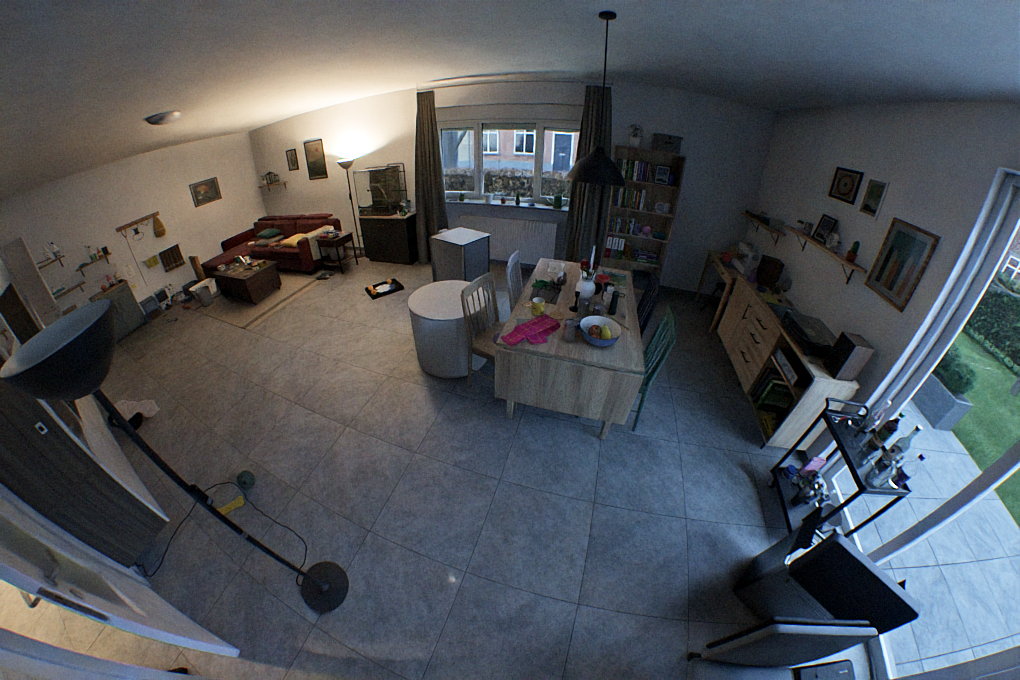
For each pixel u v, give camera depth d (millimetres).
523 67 2593
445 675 943
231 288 3720
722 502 1571
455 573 1363
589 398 1760
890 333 1088
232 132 4101
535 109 3350
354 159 4380
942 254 725
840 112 1379
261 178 5152
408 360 2810
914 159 823
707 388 2435
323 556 1368
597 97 2778
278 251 4403
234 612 1004
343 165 4168
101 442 1128
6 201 1197
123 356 2714
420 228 4369
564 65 2412
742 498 1566
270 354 2853
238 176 4736
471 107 3552
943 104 538
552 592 1273
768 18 755
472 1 1128
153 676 411
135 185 2923
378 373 2659
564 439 2092
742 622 975
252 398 2329
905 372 984
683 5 904
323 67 1949
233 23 832
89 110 882
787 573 842
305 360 2787
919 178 814
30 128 593
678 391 2428
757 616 969
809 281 1961
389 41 1628
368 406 2336
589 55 2000
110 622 378
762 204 2794
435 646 1053
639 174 3122
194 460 1733
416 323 2386
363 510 1632
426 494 1750
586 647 1033
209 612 960
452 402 2392
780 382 1858
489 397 2438
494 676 946
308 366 2715
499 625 1145
